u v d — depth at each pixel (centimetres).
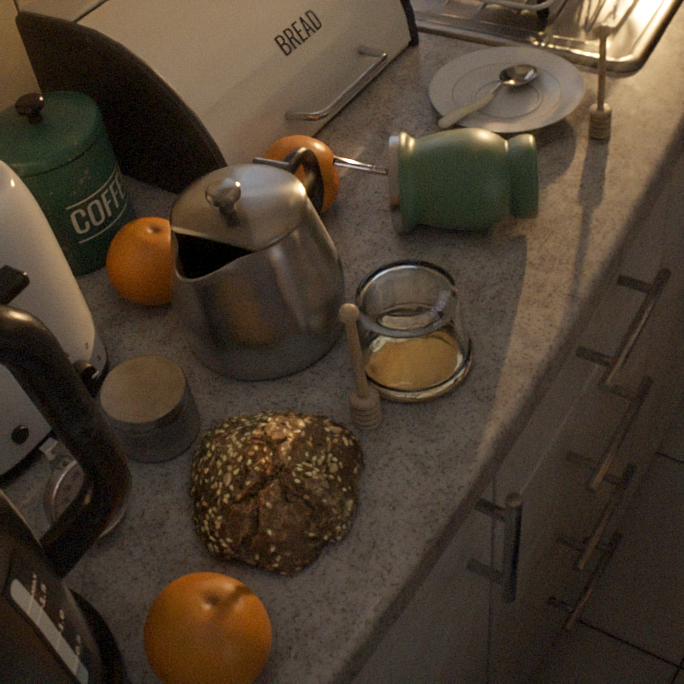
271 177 65.4
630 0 95.8
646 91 82.5
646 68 85.2
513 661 100.8
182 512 60.1
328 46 87.7
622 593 134.3
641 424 117.4
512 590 68.1
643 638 127.6
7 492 64.4
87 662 46.4
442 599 68.1
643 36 88.4
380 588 52.6
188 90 79.1
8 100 97.7
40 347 40.3
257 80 82.7
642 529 141.8
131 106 82.6
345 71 89.4
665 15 90.5
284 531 54.4
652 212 85.8
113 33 80.8
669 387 128.4
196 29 82.0
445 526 55.5
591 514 108.1
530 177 68.2
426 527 55.0
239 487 55.9
